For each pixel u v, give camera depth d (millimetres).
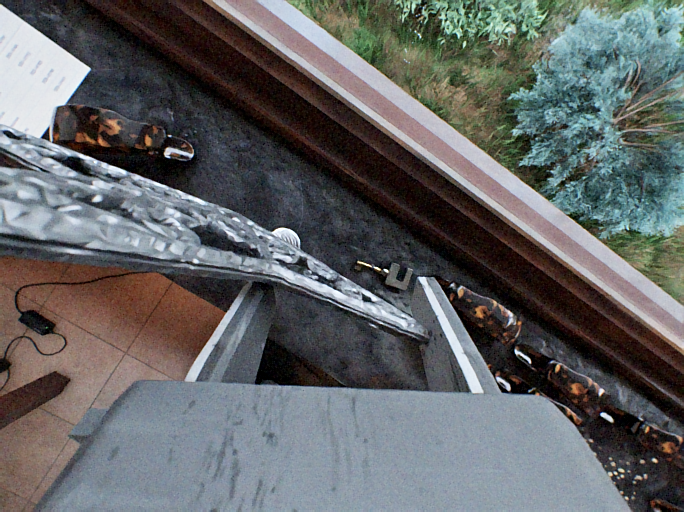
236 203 267
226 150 263
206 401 51
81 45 245
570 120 1102
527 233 210
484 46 1188
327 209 276
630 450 329
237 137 264
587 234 232
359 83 203
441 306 93
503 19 1145
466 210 218
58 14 242
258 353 98
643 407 328
